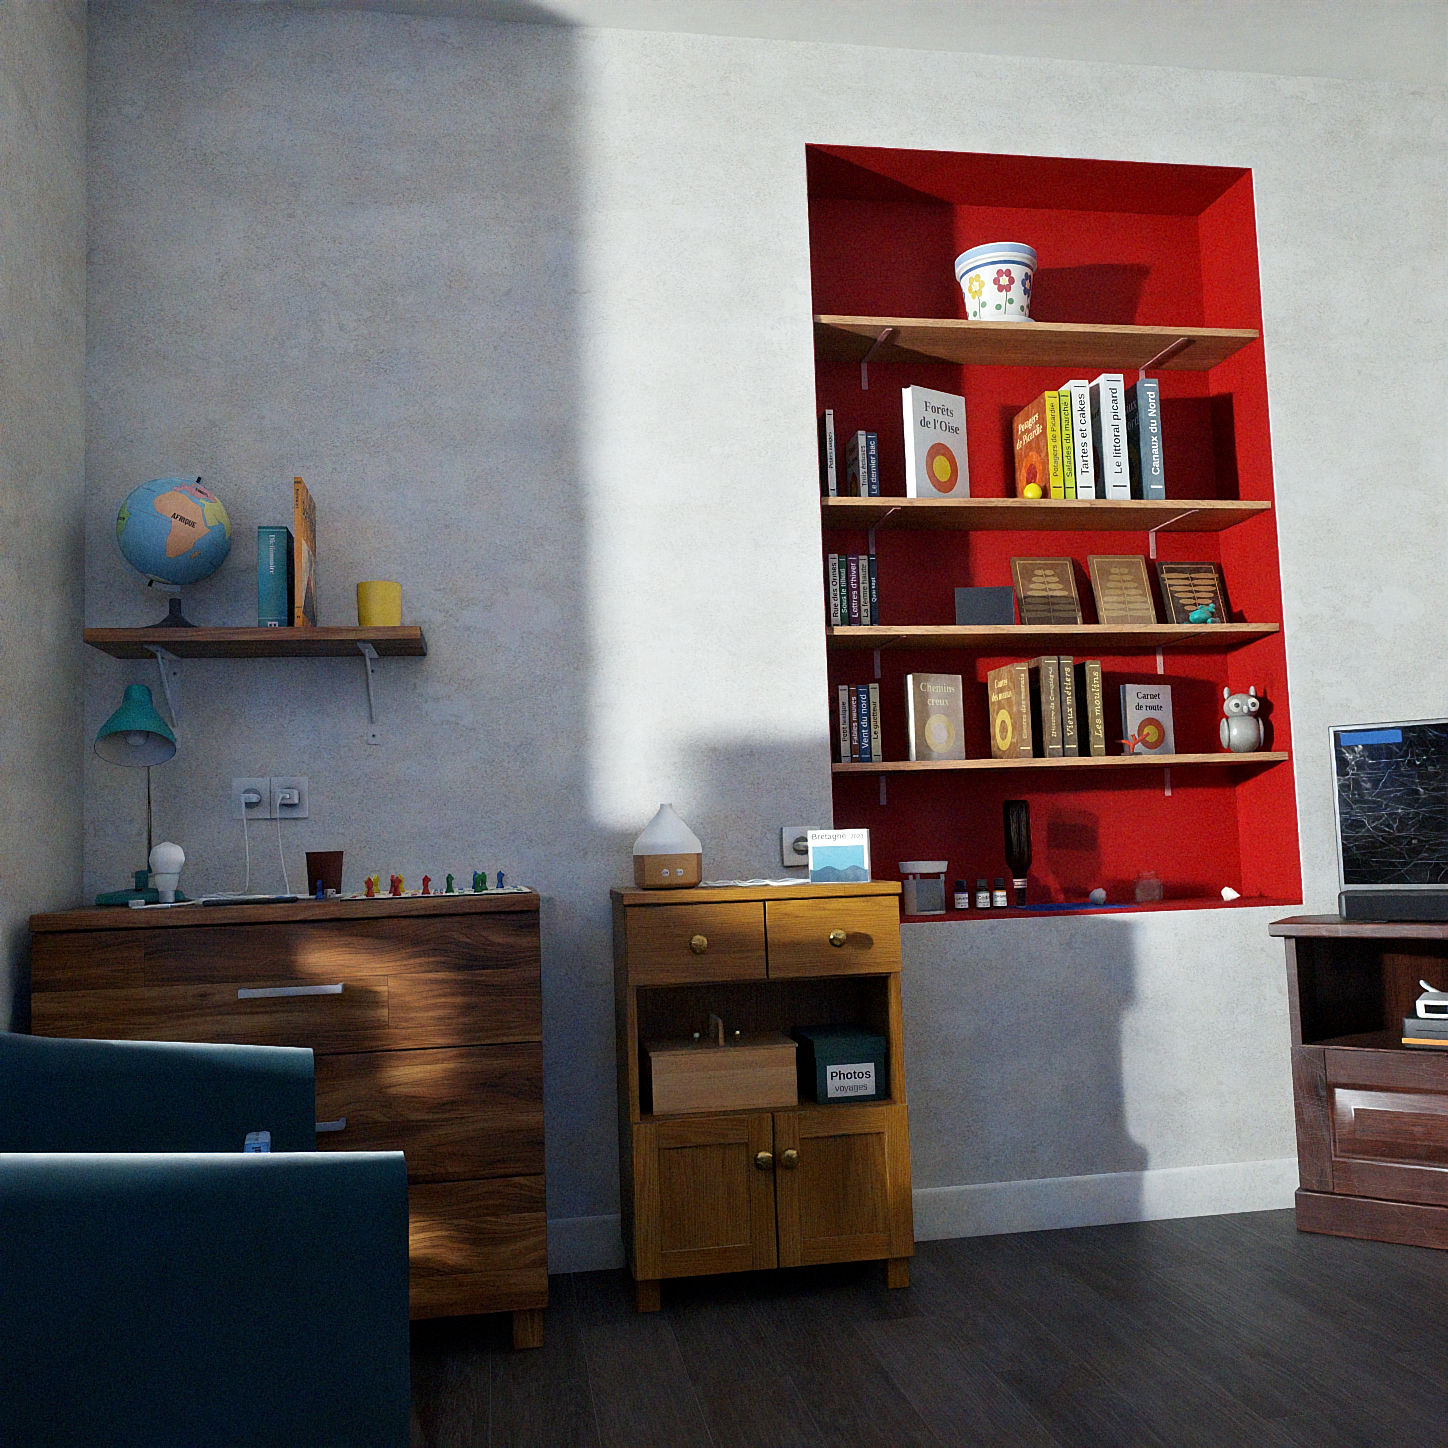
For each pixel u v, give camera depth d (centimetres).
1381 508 302.7
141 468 257.7
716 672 273.4
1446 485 306.1
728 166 283.4
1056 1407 190.2
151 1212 97.4
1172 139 301.9
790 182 285.4
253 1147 133.9
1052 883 306.5
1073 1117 278.0
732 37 286.1
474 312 271.4
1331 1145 264.7
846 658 302.8
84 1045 158.6
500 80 276.5
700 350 278.8
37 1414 94.3
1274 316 302.3
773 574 277.2
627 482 273.7
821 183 304.4
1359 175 309.3
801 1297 238.8
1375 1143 260.3
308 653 255.1
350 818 258.6
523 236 274.5
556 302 274.4
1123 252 323.5
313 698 259.4
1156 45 294.8
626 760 268.7
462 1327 229.8
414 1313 213.6
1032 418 300.4
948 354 306.8
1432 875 275.5
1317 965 285.2
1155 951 284.2
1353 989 286.1
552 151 277.1
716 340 279.5
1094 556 313.9
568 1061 261.6
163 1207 97.9
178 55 265.8
